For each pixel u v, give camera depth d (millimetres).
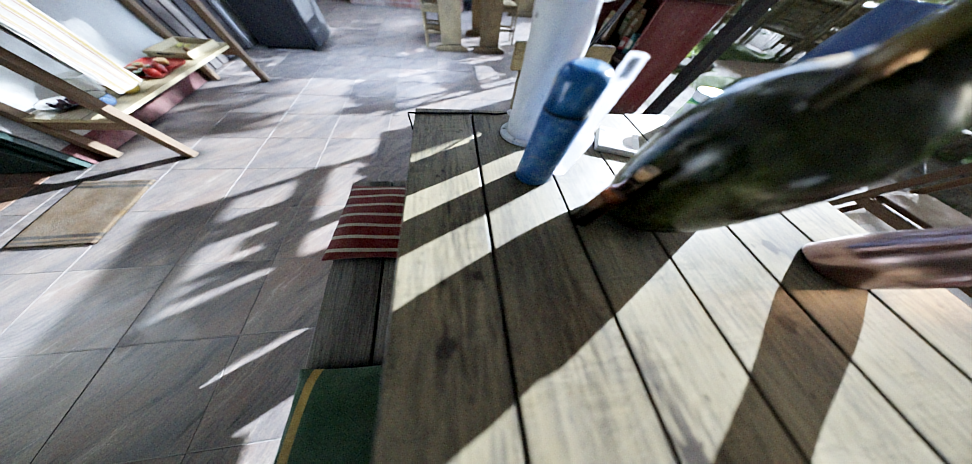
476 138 431
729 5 1234
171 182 1185
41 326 773
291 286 920
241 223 1074
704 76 2876
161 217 1058
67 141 1119
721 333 249
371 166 1382
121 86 970
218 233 1033
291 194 1202
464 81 2212
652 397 207
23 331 761
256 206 1138
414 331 223
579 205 346
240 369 748
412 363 207
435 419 186
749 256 314
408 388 196
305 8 2108
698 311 260
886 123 125
